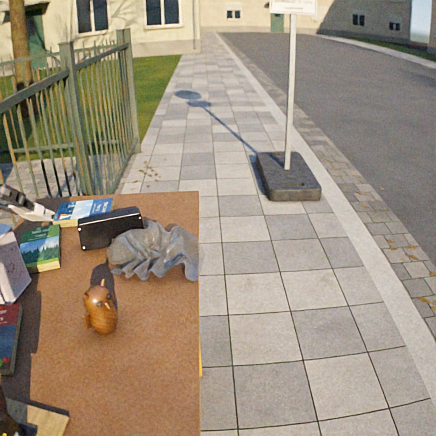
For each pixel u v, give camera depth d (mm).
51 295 767
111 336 671
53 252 871
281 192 2590
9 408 502
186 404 545
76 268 852
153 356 632
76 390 559
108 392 561
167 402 548
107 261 876
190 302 754
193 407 540
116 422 511
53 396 544
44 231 956
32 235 939
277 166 2938
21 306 720
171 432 500
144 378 589
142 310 734
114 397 553
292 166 2936
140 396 557
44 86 1349
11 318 675
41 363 604
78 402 539
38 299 754
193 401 550
